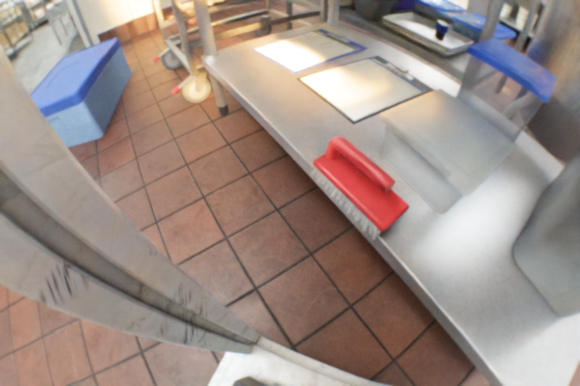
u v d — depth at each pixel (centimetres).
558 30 42.9
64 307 6.0
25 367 40.9
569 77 44.3
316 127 53.3
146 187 77.5
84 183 6.0
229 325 22.5
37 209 5.3
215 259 62.8
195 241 65.9
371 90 61.0
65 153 5.2
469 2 196.7
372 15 93.7
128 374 45.0
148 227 68.9
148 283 10.0
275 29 153.9
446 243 36.4
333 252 62.9
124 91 117.2
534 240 28.4
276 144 86.4
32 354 43.7
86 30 145.2
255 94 61.7
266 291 57.7
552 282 26.0
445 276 33.3
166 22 107.6
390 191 37.6
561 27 41.3
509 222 37.6
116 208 7.5
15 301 52.2
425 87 62.8
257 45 80.8
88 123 87.3
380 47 78.9
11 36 234.8
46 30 326.5
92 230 6.7
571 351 21.7
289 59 72.1
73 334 49.2
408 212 40.2
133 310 9.4
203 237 66.6
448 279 32.9
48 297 5.4
